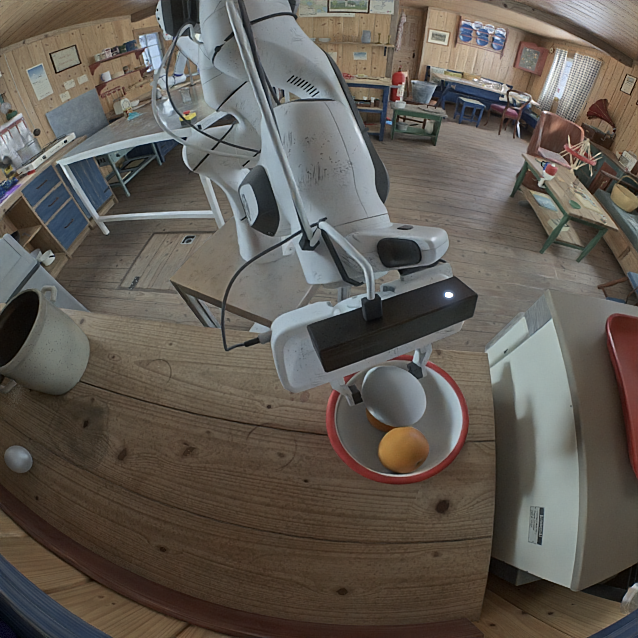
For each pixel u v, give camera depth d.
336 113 0.185
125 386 0.442
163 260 1.768
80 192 1.505
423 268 0.286
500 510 0.400
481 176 2.541
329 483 0.378
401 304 0.200
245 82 0.358
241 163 0.502
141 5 1.151
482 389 0.462
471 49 3.293
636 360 0.323
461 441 0.344
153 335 0.504
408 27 3.446
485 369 0.483
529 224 2.122
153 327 0.514
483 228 2.026
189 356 0.483
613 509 0.204
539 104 3.311
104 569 0.219
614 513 0.201
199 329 0.515
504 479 0.425
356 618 0.249
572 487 0.256
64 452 0.351
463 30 2.946
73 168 1.543
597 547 0.179
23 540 0.170
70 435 0.373
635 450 0.223
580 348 0.339
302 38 0.200
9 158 1.054
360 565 0.304
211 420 0.423
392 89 2.566
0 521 0.166
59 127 1.451
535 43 2.726
